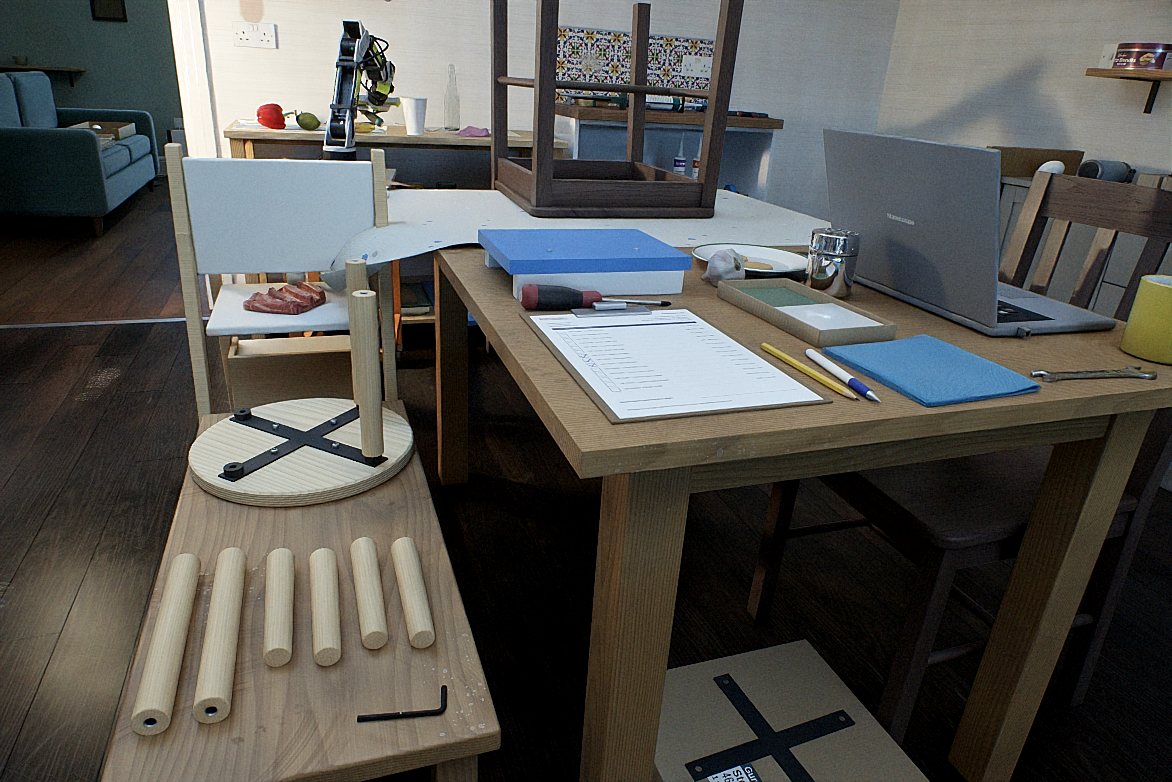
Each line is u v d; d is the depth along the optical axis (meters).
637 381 0.725
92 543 1.657
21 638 1.379
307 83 2.885
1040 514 1.052
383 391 2.534
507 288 1.022
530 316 0.898
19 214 4.127
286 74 2.849
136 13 6.185
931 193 0.952
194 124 2.803
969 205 0.900
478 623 1.498
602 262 0.994
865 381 0.775
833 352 0.835
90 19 6.098
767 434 0.647
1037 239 1.400
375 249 1.315
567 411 0.659
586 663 1.414
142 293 3.384
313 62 2.864
